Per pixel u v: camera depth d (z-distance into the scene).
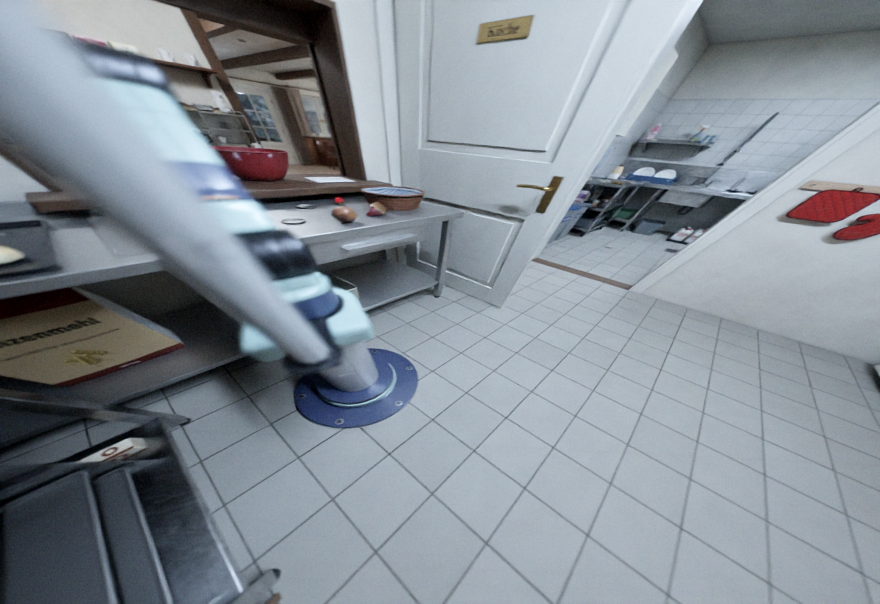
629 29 0.584
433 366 1.186
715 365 1.336
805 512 0.790
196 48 2.058
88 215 0.720
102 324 0.713
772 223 1.293
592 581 0.629
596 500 0.776
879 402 1.200
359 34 0.844
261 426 0.892
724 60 2.493
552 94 0.749
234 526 0.667
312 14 0.805
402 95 1.024
